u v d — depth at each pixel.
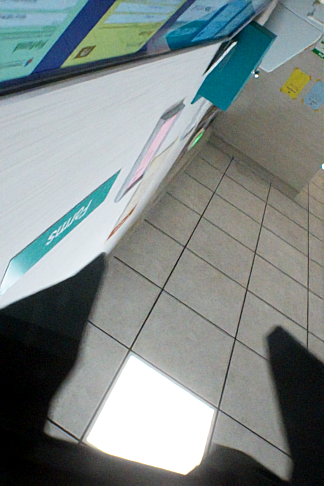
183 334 2.545
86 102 0.562
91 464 0.099
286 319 3.209
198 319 2.712
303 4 1.564
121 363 2.157
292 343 0.173
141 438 1.907
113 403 1.972
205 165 4.660
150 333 2.419
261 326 2.987
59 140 0.560
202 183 4.272
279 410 0.168
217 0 0.652
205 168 4.597
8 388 0.094
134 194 1.762
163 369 2.270
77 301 0.112
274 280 3.556
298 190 5.244
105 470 0.099
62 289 0.114
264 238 4.049
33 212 0.654
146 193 2.292
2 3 0.222
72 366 0.089
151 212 3.385
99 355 2.134
